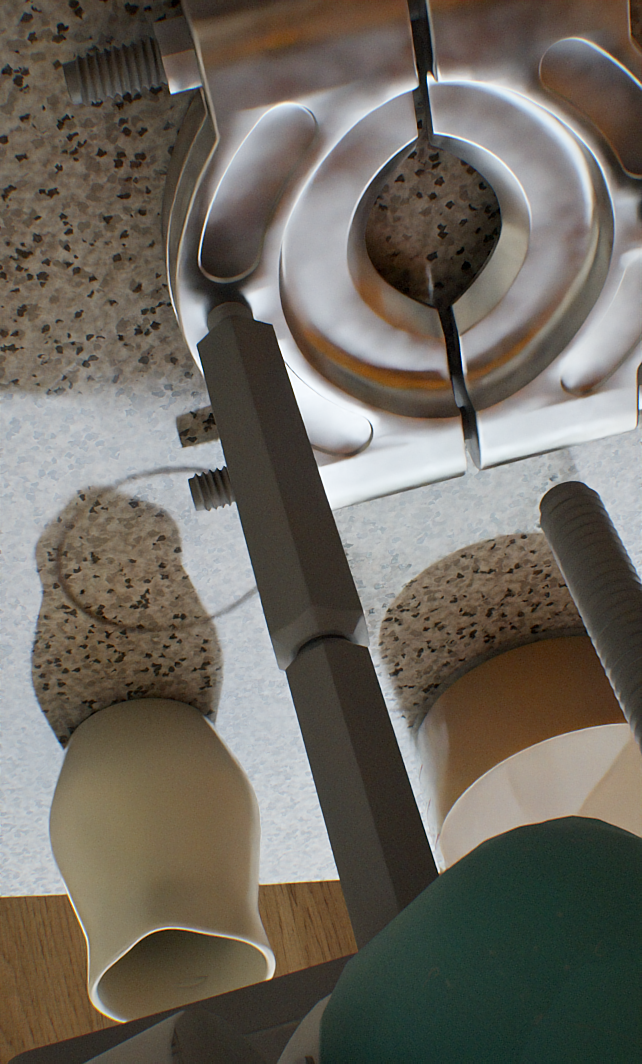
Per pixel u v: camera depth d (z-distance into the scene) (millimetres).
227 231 369
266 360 361
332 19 334
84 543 471
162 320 418
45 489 452
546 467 493
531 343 428
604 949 75
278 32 333
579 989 74
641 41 386
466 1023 76
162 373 431
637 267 406
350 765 277
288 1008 226
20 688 512
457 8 338
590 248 408
